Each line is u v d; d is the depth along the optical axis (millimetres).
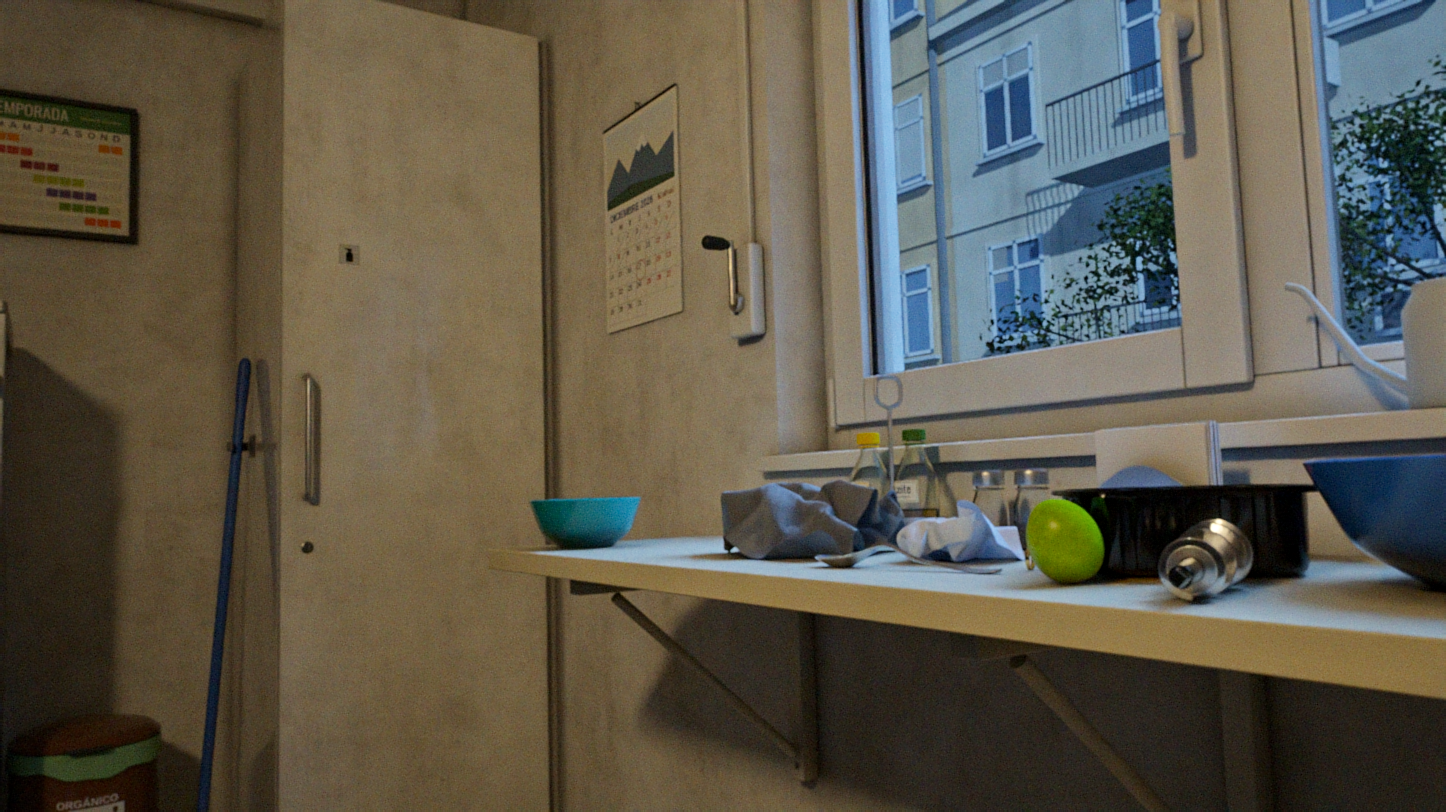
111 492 2365
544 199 2400
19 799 1980
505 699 2220
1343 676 493
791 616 1543
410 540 2137
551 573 1268
